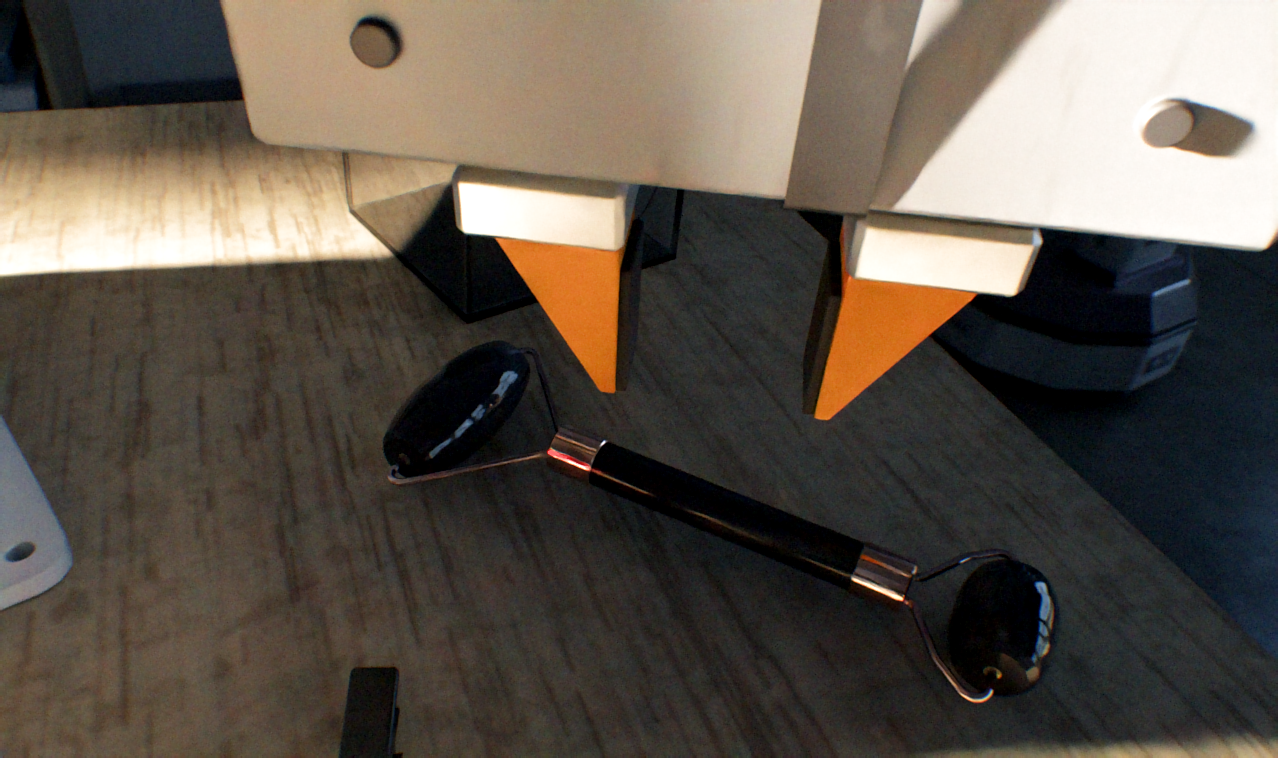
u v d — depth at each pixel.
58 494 0.208
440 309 0.278
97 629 0.182
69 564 0.192
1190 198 0.124
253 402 0.238
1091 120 0.119
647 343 0.273
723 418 0.249
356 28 0.122
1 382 0.236
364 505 0.213
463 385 0.218
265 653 0.181
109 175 0.326
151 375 0.243
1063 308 1.777
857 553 0.193
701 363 0.268
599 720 0.175
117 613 0.185
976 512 0.229
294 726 0.169
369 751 0.155
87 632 0.181
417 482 0.206
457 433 0.213
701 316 0.287
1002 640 0.176
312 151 0.354
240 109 0.379
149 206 0.311
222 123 0.367
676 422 0.246
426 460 0.209
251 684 0.175
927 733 0.179
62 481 0.211
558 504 0.219
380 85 0.129
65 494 0.208
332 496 0.215
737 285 0.303
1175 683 0.193
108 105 1.927
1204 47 0.111
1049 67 0.115
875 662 0.191
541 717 0.175
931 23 0.114
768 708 0.180
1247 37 0.110
